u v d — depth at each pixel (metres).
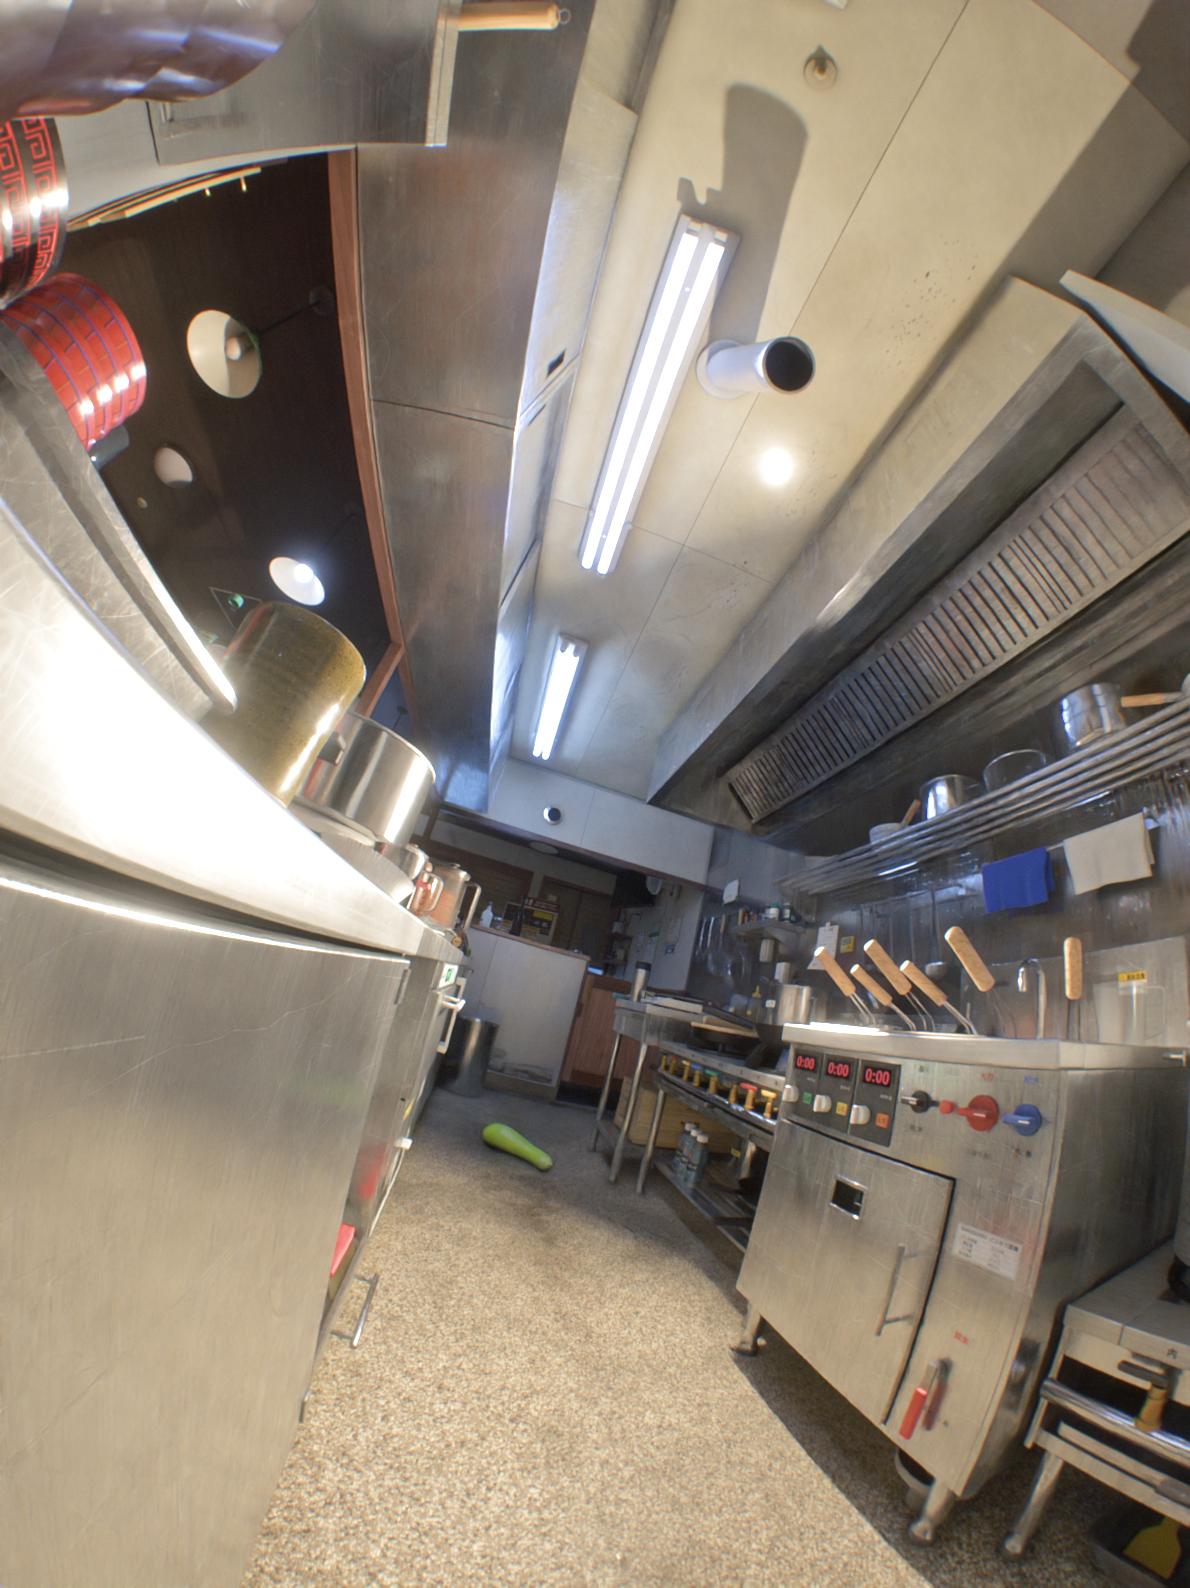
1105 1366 0.190
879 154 0.422
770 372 0.791
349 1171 0.389
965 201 0.438
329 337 1.038
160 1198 0.092
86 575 0.077
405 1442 0.329
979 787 1.283
